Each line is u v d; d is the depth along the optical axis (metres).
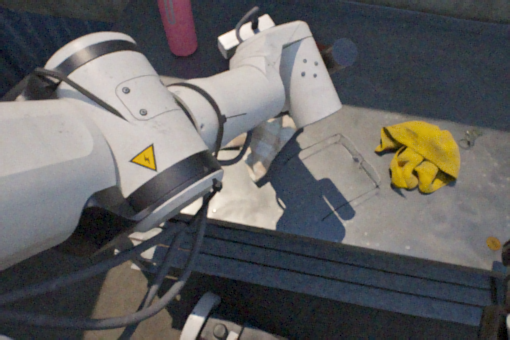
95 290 1.339
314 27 0.925
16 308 1.301
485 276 1.125
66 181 0.184
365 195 0.688
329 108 0.425
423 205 0.679
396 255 0.639
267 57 0.364
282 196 0.685
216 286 1.353
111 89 0.221
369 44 0.896
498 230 0.655
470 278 1.122
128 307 1.312
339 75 0.843
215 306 1.240
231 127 0.320
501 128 0.773
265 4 0.969
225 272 1.125
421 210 0.674
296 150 0.738
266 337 1.094
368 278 1.121
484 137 0.760
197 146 0.240
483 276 1.125
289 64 0.415
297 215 0.666
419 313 1.081
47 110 0.195
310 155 0.732
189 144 0.234
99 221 0.206
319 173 0.711
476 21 0.898
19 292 0.182
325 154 0.734
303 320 1.297
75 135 0.199
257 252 1.157
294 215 0.666
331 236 0.647
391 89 0.823
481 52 0.891
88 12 1.143
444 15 0.916
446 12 0.908
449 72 0.853
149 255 1.149
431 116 0.786
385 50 0.886
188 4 0.763
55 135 0.188
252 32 0.532
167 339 1.260
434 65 0.864
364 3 0.923
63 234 0.199
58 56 0.220
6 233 0.157
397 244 0.641
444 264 0.644
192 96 0.295
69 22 1.197
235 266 1.134
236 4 0.968
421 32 0.923
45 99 0.211
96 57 0.223
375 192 0.692
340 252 1.161
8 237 0.158
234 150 0.736
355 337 1.270
